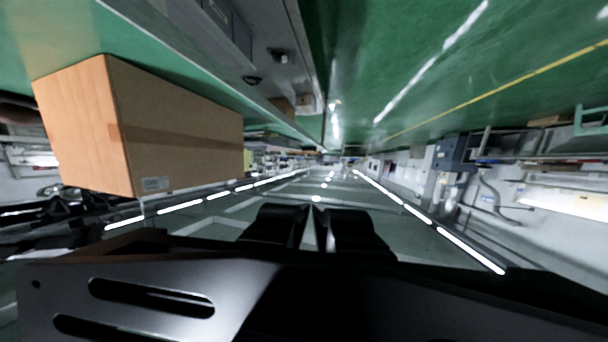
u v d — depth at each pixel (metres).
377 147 6.942
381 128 2.862
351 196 7.136
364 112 1.938
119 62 0.140
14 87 0.213
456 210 3.519
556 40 0.741
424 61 0.924
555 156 1.577
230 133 0.290
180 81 0.182
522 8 0.594
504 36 0.727
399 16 0.642
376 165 12.023
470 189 3.305
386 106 1.702
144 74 0.158
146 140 0.166
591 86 1.155
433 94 1.368
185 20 0.409
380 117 2.140
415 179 5.686
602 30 0.680
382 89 1.301
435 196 4.067
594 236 1.680
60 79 0.165
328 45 0.816
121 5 0.096
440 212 4.150
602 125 1.478
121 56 0.138
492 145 2.872
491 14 0.622
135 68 0.151
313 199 5.975
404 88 1.272
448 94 1.359
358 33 0.734
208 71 0.160
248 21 0.538
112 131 0.149
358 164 17.937
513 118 2.008
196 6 0.372
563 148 1.994
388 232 3.639
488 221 2.843
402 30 0.710
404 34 0.732
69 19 0.101
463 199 3.455
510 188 2.547
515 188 2.476
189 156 0.214
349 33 0.735
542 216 2.117
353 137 4.098
